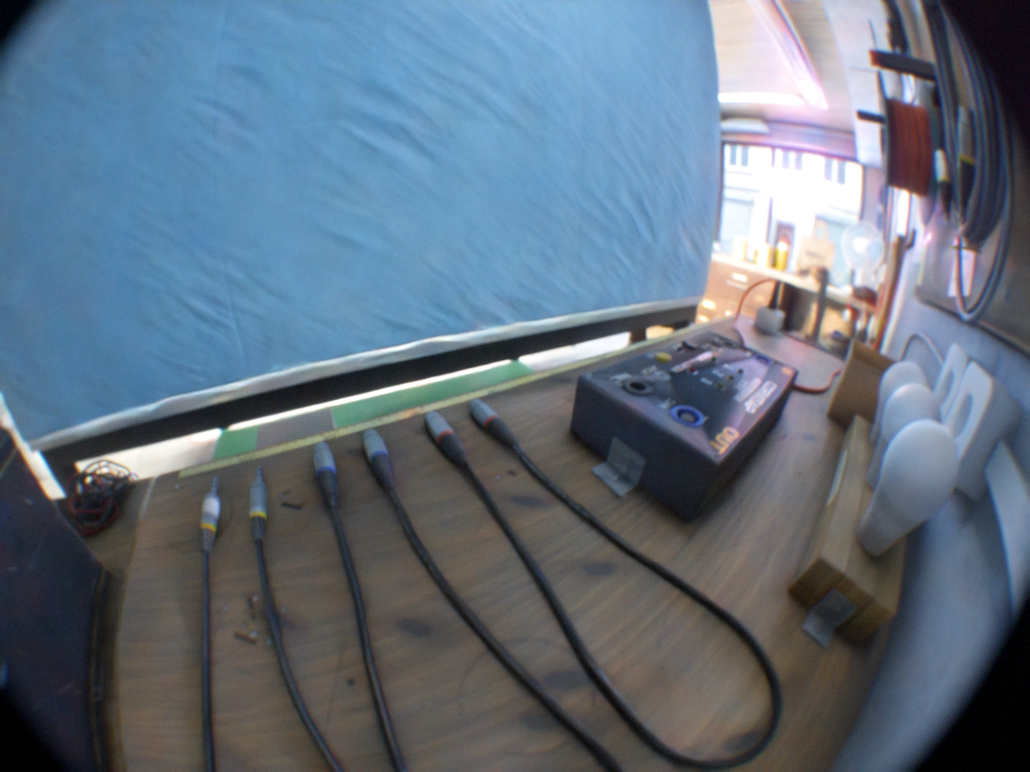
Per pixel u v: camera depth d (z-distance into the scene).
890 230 0.792
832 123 1.210
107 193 0.190
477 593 0.187
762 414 0.244
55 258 0.164
